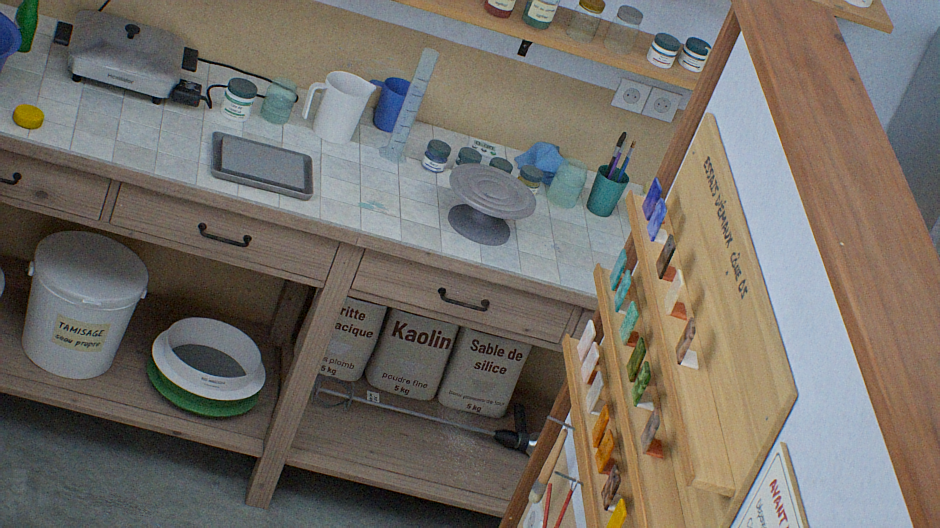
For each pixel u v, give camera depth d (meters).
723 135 3.729
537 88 5.589
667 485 3.435
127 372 5.507
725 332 3.415
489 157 5.547
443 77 5.557
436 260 5.114
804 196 3.183
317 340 5.252
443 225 5.210
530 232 5.332
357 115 5.331
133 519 5.308
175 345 5.568
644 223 3.791
